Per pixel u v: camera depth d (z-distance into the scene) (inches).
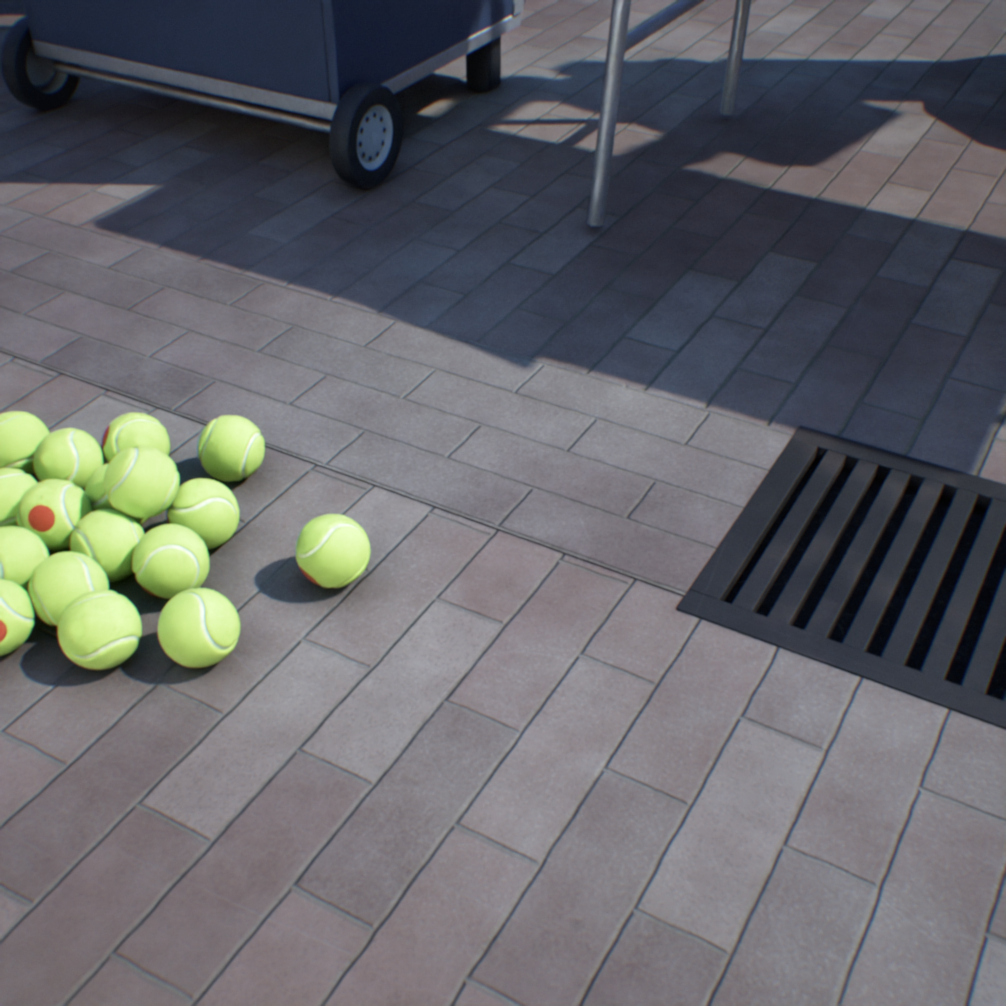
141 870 34.88
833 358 57.18
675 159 76.11
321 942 33.06
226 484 49.42
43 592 41.17
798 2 102.99
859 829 36.00
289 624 42.93
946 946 32.96
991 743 38.61
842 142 78.31
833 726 39.17
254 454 48.39
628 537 46.64
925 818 36.31
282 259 65.28
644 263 64.89
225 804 36.73
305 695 40.25
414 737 38.81
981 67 89.83
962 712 39.57
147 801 36.82
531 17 99.66
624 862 35.09
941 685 40.48
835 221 68.99
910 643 42.08
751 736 38.84
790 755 38.22
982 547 46.16
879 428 52.58
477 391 54.82
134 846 35.53
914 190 72.37
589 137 79.01
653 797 36.93
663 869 34.90
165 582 42.41
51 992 31.91
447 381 55.48
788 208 70.37
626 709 39.75
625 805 36.69
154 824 36.15
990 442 51.74
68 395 54.68
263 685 40.61
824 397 54.52
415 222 68.91
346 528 43.13
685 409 53.65
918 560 46.99
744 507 48.09
